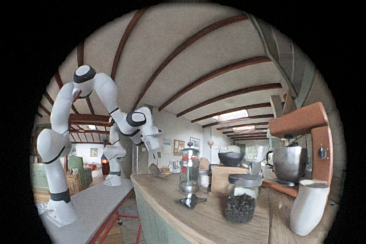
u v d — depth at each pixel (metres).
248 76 0.872
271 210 0.147
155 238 0.346
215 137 3.813
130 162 2.160
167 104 1.929
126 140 1.787
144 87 1.272
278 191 0.226
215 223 0.149
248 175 0.167
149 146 0.469
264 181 0.317
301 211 0.052
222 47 0.488
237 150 4.371
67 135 0.153
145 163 2.080
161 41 0.425
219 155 0.308
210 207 0.216
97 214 0.245
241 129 3.608
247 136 4.526
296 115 0.148
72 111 0.982
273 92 0.965
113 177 0.675
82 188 1.477
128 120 0.343
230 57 0.622
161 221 0.256
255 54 0.410
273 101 1.074
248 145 5.366
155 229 0.324
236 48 0.440
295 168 0.179
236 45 0.392
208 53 0.632
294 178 0.187
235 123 3.051
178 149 2.805
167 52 0.622
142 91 1.344
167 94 1.648
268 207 0.166
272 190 0.270
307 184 0.072
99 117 1.886
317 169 0.080
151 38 0.346
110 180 0.666
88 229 0.136
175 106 2.190
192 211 0.198
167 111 2.444
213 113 2.497
